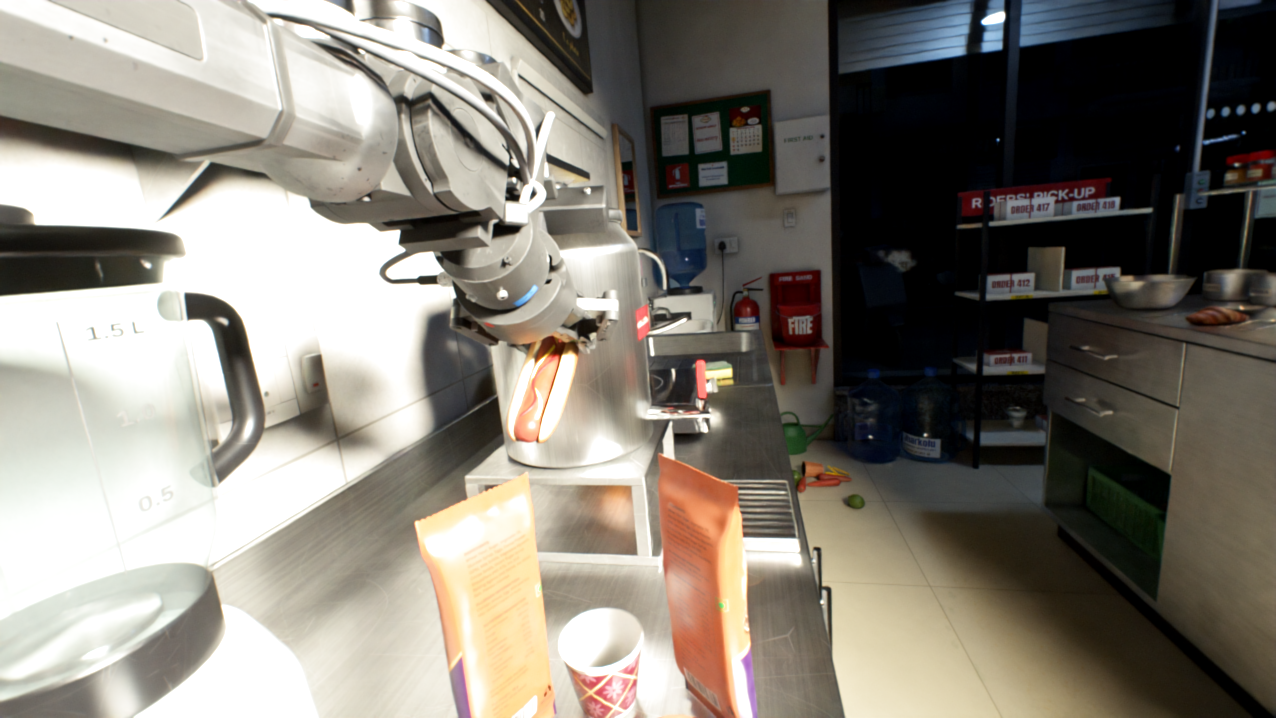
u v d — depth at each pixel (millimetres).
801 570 531
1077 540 1756
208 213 501
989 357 2521
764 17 2697
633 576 545
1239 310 1352
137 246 222
